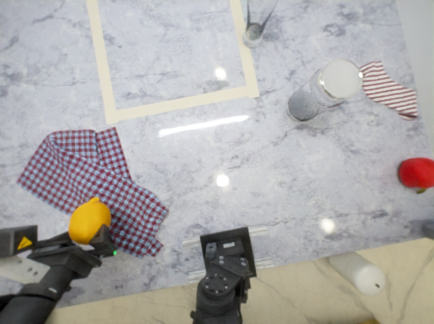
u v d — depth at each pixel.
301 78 0.466
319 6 0.474
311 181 0.455
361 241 0.449
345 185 0.455
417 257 1.242
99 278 0.444
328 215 0.452
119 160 0.454
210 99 0.463
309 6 0.474
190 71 0.466
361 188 0.455
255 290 1.231
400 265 1.240
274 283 1.233
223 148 0.458
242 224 0.450
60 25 0.470
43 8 0.472
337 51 0.469
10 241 0.181
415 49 0.452
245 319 1.223
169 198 0.452
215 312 0.238
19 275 0.218
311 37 0.471
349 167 0.457
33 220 0.450
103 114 0.461
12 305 0.215
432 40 0.417
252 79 0.465
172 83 0.465
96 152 0.446
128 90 0.464
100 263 0.298
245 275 0.289
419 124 0.462
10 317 0.205
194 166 0.456
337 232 0.450
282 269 1.237
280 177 0.455
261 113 0.462
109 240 0.316
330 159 0.457
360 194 0.454
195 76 0.466
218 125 0.460
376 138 0.460
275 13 0.473
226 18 0.472
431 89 0.435
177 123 0.460
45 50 0.468
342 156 0.458
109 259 0.446
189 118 0.461
